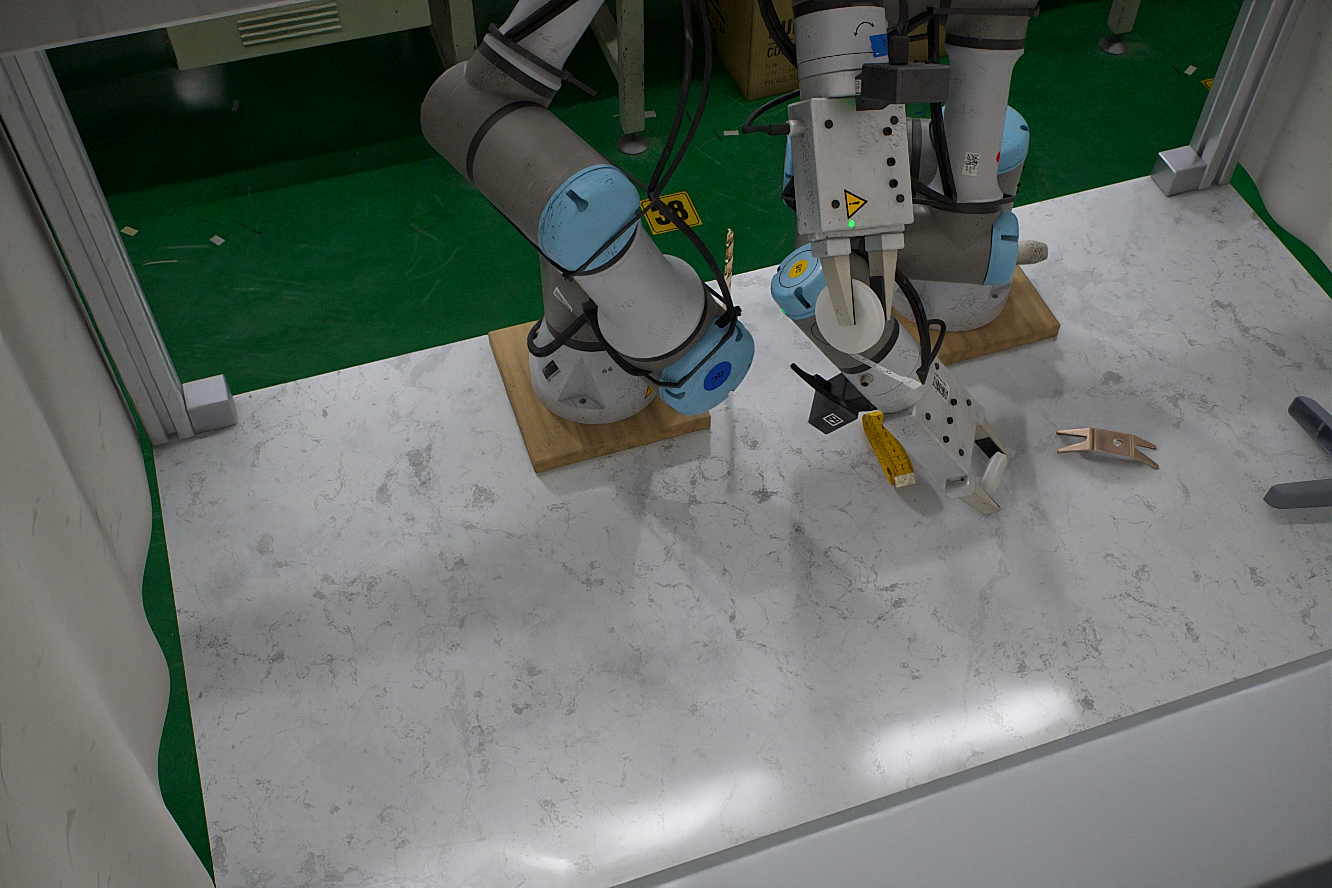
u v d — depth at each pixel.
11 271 0.995
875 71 0.905
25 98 1.015
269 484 1.287
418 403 1.349
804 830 0.091
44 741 0.769
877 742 1.132
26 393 0.922
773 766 1.118
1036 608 1.212
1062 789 0.092
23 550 0.880
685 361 1.115
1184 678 1.171
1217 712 0.096
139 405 1.267
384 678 1.164
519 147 0.938
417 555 1.240
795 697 1.156
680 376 1.119
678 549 1.247
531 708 1.148
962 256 1.146
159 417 1.298
